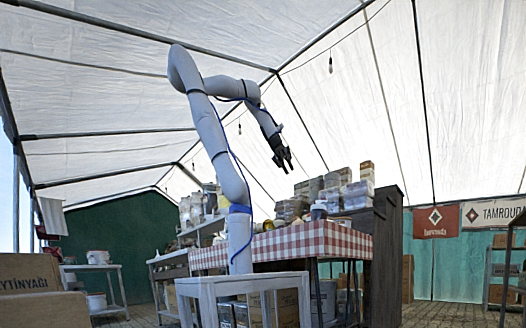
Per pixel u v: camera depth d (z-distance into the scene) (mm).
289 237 1033
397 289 2183
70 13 1023
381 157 3326
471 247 3718
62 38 1152
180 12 1327
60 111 1662
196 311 1849
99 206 4345
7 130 1537
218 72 2155
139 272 5209
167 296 2334
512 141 2510
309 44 2185
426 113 2556
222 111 3073
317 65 2391
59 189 3070
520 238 3284
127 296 5002
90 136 2233
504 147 2606
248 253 793
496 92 2129
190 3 1277
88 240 4243
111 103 1814
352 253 1185
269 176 4260
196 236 2813
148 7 1215
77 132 2067
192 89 622
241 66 2219
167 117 2536
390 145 3110
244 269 786
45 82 1347
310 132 3234
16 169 1690
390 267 1915
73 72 1380
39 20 1010
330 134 3174
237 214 741
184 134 3271
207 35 1630
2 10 893
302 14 1728
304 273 870
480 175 3066
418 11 1798
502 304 1865
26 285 790
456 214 3668
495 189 3231
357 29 2015
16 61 1137
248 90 824
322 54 2274
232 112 3138
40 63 1214
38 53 1155
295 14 1704
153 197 5315
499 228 3369
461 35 1842
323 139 3296
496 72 1994
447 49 1972
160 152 3384
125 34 1329
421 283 4320
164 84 1939
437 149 2972
